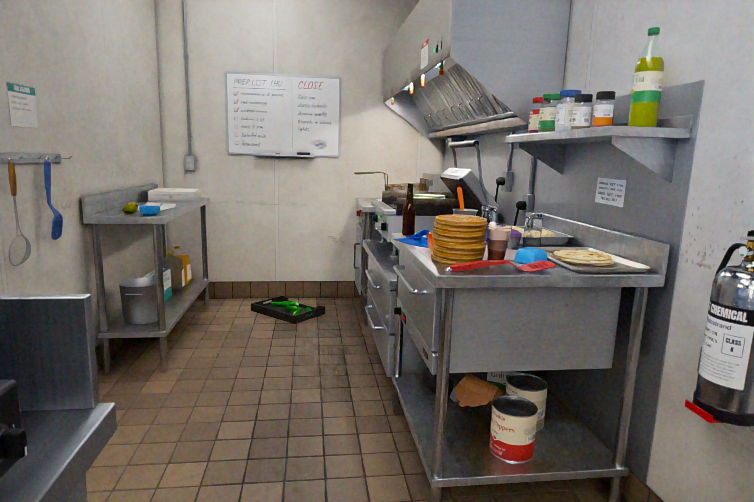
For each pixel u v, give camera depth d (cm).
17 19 206.3
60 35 241.9
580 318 170.4
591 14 210.8
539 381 203.5
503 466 175.3
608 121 175.7
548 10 226.4
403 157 436.0
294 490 190.3
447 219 167.9
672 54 163.6
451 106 345.1
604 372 200.0
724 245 142.9
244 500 184.1
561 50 230.6
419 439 190.7
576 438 194.5
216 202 422.7
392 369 252.8
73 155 255.6
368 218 361.5
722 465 143.3
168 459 207.3
